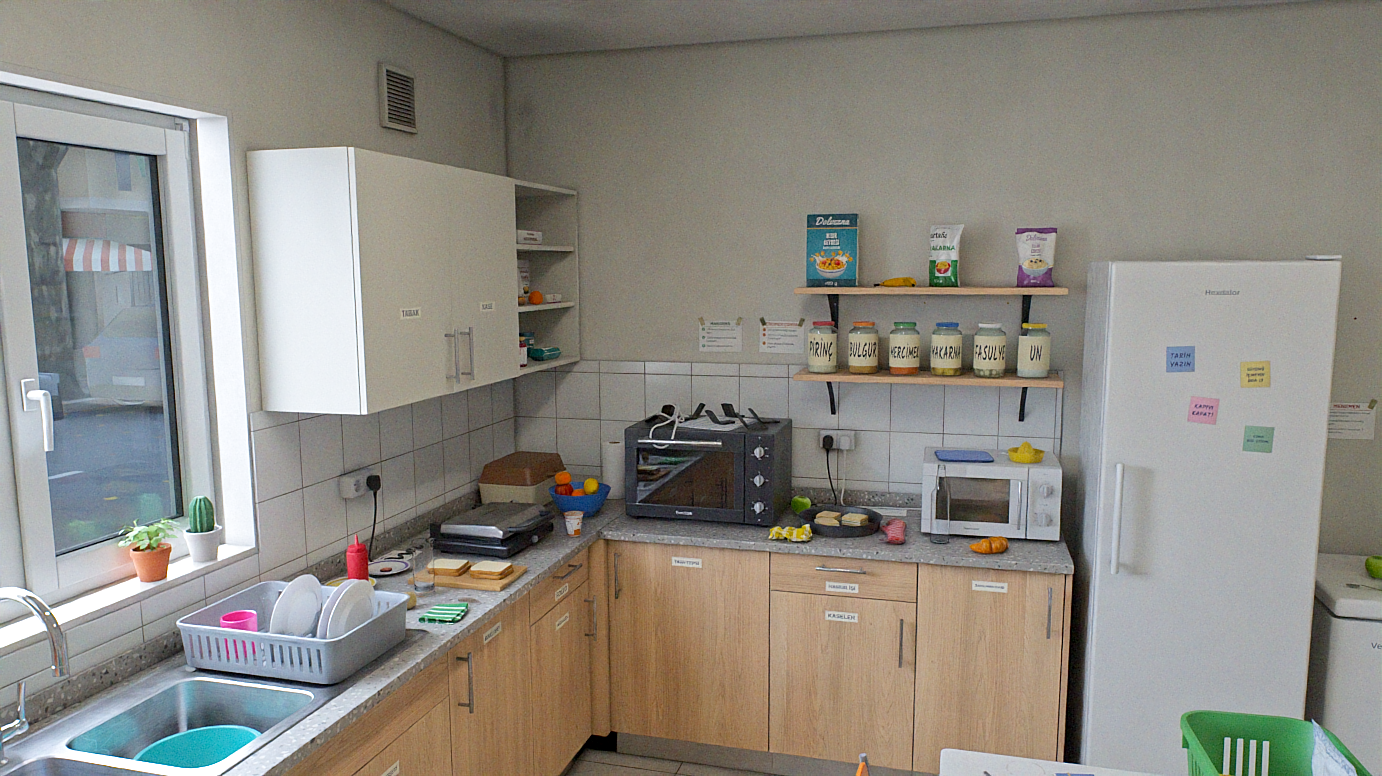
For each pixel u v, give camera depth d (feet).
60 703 6.806
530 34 11.839
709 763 11.791
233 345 8.528
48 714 6.718
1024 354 11.228
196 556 8.269
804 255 12.362
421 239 9.248
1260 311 9.132
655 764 11.829
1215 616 9.583
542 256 13.263
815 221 11.822
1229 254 11.053
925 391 12.141
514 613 9.585
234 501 8.742
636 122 12.734
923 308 12.047
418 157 11.148
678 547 11.292
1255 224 10.944
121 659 7.294
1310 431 9.147
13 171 6.762
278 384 8.689
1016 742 10.516
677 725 11.589
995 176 11.623
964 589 10.456
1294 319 9.064
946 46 11.585
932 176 11.818
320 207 8.340
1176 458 9.494
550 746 10.557
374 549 10.432
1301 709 9.479
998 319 11.823
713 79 12.388
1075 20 11.173
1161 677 9.795
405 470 11.036
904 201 11.944
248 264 8.552
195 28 7.884
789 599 11.006
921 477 12.292
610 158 12.893
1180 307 9.313
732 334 12.745
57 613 7.063
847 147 12.046
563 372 13.441
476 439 12.640
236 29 8.324
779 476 11.624
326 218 8.338
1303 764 6.410
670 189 12.725
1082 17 11.149
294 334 8.576
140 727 6.932
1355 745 9.573
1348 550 11.112
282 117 8.917
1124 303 9.442
